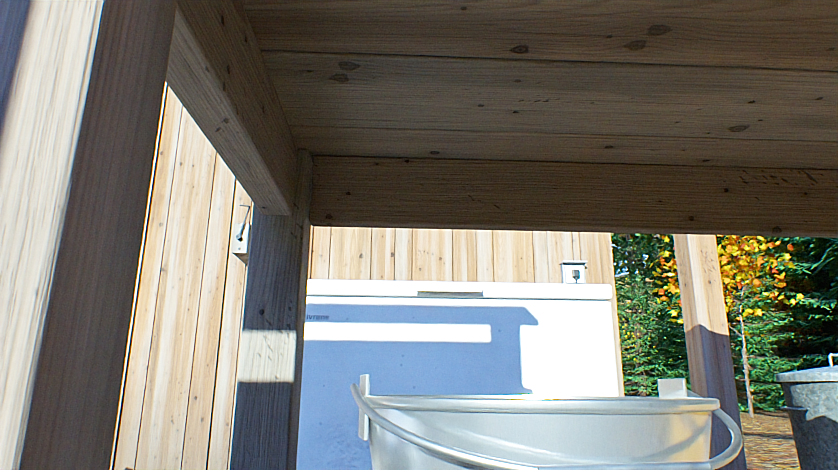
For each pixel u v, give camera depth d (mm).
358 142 694
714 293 1667
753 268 11149
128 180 231
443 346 1974
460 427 329
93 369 206
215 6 376
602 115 621
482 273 2771
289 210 664
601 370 1978
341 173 725
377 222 710
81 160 196
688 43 491
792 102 589
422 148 710
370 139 686
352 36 486
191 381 2570
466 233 2823
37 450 174
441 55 513
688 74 539
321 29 477
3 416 167
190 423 2521
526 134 670
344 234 2790
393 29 476
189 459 2481
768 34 478
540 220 721
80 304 197
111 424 220
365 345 1962
